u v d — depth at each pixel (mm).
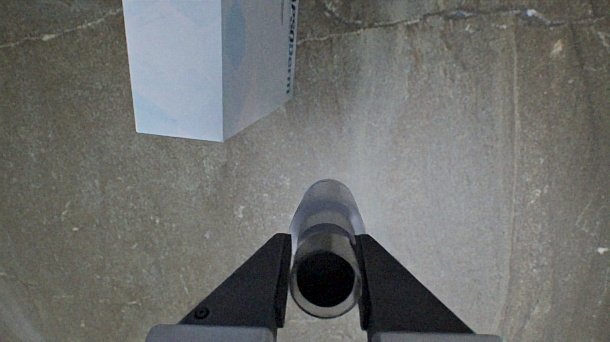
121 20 261
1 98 301
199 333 75
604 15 215
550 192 259
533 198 262
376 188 279
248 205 302
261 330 75
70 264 359
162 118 123
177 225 321
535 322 301
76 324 391
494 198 267
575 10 217
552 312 295
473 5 224
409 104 252
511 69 234
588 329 295
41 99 295
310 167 281
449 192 271
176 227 322
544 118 241
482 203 270
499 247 281
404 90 249
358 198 284
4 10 272
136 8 111
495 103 243
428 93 247
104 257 349
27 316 398
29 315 397
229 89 123
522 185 260
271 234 309
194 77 116
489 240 280
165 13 110
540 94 236
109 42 269
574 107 236
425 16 230
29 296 386
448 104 248
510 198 265
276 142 277
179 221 319
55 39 275
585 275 278
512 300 296
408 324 78
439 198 274
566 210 262
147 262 342
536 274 284
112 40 268
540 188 259
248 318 80
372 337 81
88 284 365
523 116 243
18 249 363
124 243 338
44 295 382
